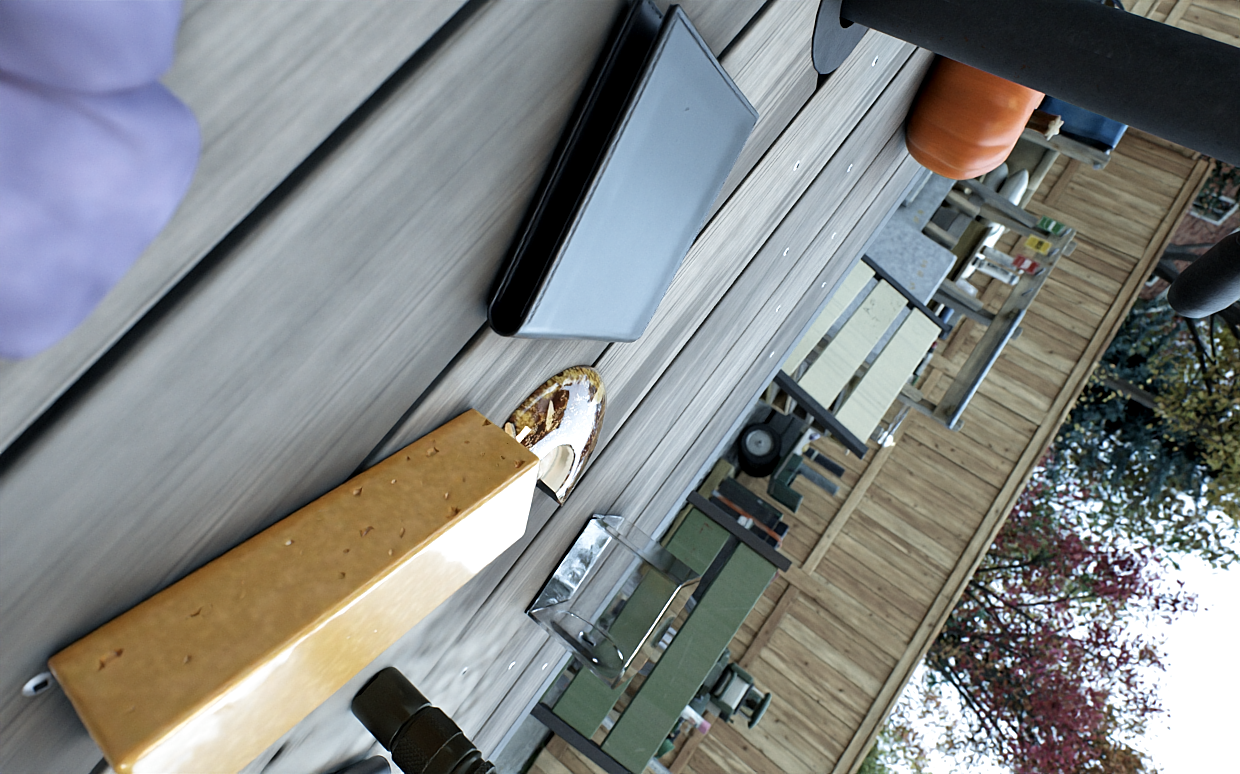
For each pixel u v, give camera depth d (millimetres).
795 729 5228
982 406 5977
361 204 159
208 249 134
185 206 126
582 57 194
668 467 558
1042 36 284
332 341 175
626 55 200
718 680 2519
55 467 133
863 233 700
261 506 187
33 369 119
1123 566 9072
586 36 191
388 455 222
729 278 417
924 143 563
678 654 1031
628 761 1008
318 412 185
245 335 152
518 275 217
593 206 206
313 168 146
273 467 182
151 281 128
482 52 164
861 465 5933
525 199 208
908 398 2865
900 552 5611
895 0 309
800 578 5629
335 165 147
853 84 409
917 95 561
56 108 79
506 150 189
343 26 132
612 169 204
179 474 158
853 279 1413
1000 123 519
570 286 220
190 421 153
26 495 131
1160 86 268
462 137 173
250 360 157
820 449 6040
